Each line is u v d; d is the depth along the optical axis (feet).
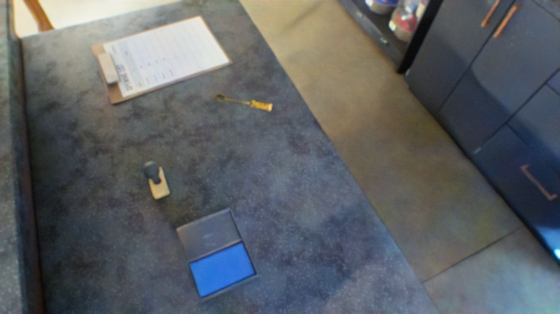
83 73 2.782
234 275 1.948
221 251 2.019
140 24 3.151
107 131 2.485
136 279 1.946
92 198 2.197
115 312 1.845
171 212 2.178
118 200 2.201
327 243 2.128
